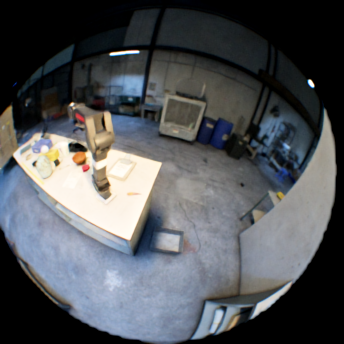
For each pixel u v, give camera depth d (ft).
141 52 10.352
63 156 2.543
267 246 2.566
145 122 14.006
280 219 2.527
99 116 1.001
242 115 12.801
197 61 10.120
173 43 8.981
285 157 9.854
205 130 11.054
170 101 9.439
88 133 0.941
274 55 4.798
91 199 1.863
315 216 0.974
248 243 3.688
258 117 12.138
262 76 7.961
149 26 7.259
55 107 13.127
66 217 3.321
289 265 1.086
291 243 1.558
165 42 9.018
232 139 10.876
